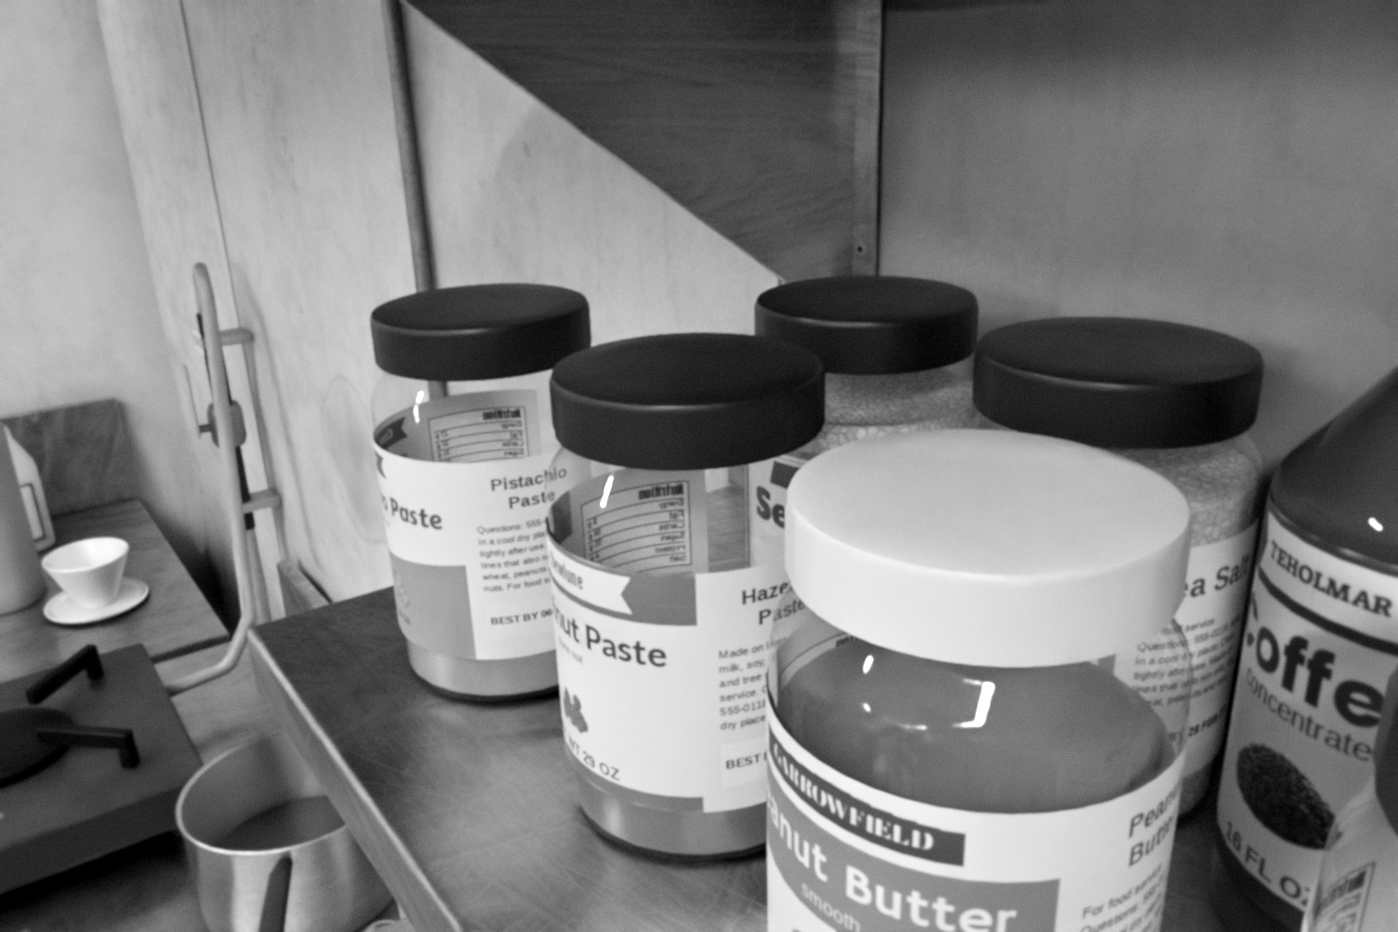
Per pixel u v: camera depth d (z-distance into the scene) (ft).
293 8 3.634
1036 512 0.748
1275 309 1.227
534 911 1.108
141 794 3.823
